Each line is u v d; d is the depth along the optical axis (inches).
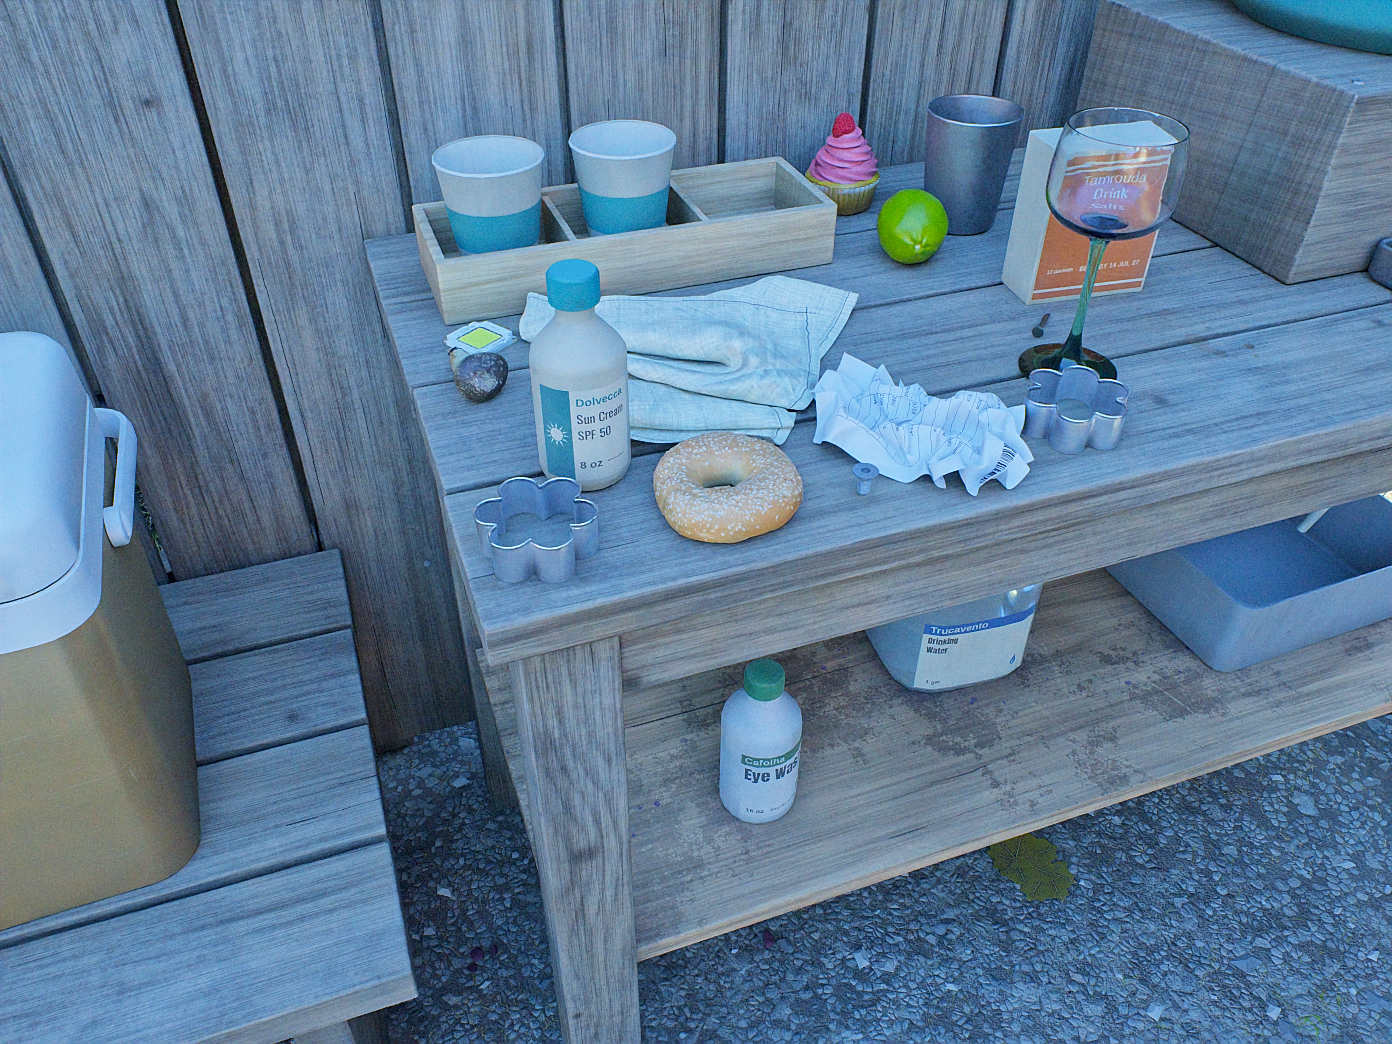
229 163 34.60
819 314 32.55
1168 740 42.39
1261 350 31.22
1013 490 26.04
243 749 36.15
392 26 33.84
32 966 30.09
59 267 34.71
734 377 28.38
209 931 30.91
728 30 37.53
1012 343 31.51
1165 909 48.97
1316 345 31.45
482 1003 45.56
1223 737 42.51
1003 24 40.86
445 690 51.48
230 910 31.43
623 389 24.75
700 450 25.54
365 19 33.48
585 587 23.35
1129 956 47.22
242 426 40.05
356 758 35.70
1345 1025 44.86
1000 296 33.79
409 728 52.16
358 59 34.08
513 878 50.18
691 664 26.94
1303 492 31.55
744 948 47.49
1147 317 32.74
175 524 41.49
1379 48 33.35
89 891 31.20
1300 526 45.43
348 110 34.86
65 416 28.44
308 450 41.56
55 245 34.28
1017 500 25.76
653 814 39.69
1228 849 51.29
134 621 30.70
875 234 37.35
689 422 27.64
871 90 40.63
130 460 32.79
